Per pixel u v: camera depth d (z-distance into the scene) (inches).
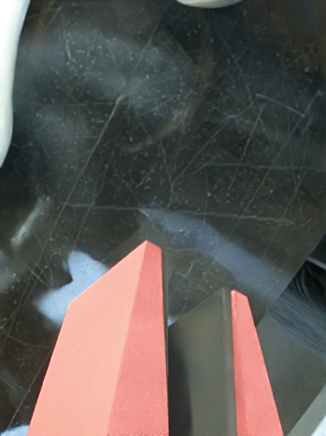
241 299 5.97
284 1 11.50
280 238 13.36
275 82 12.04
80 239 11.68
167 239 12.36
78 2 10.14
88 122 10.95
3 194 10.83
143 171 11.67
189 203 12.27
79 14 10.22
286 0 11.51
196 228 12.52
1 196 10.83
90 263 11.92
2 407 12.26
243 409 5.50
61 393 5.37
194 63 11.29
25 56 10.14
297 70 12.12
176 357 6.06
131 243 12.10
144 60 10.92
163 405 5.01
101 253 11.94
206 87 11.55
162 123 11.48
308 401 48.36
